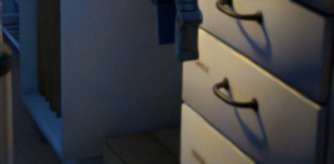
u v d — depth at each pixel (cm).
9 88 119.5
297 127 134.0
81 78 257.5
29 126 309.9
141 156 248.5
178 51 91.3
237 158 153.3
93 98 260.3
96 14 254.1
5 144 119.8
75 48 254.6
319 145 129.8
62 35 252.4
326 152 130.6
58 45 279.6
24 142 297.5
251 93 146.6
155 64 264.2
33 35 299.5
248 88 147.4
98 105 261.4
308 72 129.8
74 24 252.7
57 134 271.4
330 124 129.1
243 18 141.6
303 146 132.9
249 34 145.5
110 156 255.8
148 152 250.9
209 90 161.4
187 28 90.0
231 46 152.3
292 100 134.7
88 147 263.7
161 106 268.3
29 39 299.4
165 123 270.2
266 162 143.8
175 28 91.1
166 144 255.8
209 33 161.3
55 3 277.4
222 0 149.7
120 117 264.7
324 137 129.7
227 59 153.6
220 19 154.8
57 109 282.6
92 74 258.3
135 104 265.3
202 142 166.1
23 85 302.8
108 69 259.6
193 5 89.7
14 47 390.6
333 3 121.6
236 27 149.6
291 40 133.5
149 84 265.2
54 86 285.7
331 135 129.6
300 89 132.3
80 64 256.3
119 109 264.0
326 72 127.0
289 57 134.4
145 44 261.5
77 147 262.6
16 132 305.2
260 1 141.2
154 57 263.5
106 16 255.2
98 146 264.7
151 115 268.0
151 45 262.2
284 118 137.3
